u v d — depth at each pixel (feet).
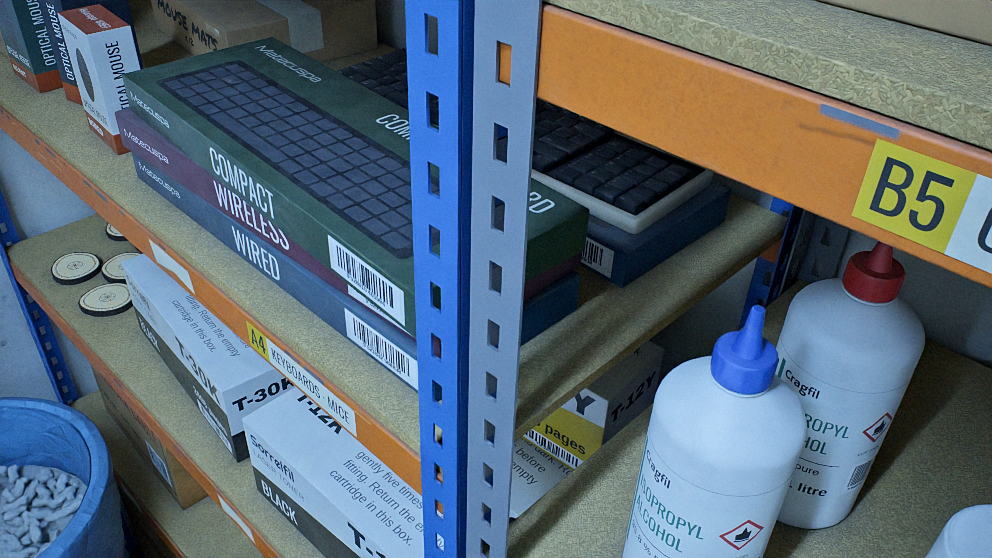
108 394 5.026
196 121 2.334
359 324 2.073
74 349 5.309
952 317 2.533
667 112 1.001
